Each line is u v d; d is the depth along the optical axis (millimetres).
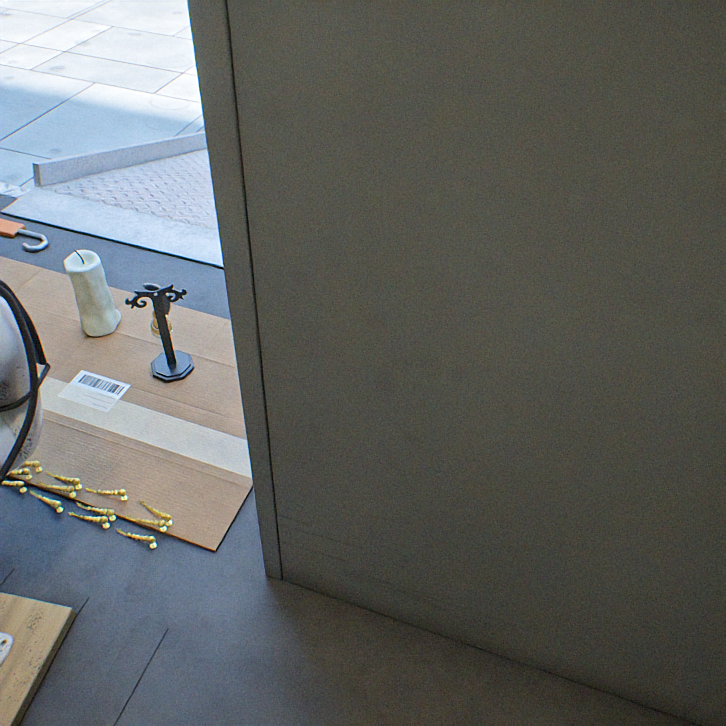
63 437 775
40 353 564
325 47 277
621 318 320
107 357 873
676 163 263
